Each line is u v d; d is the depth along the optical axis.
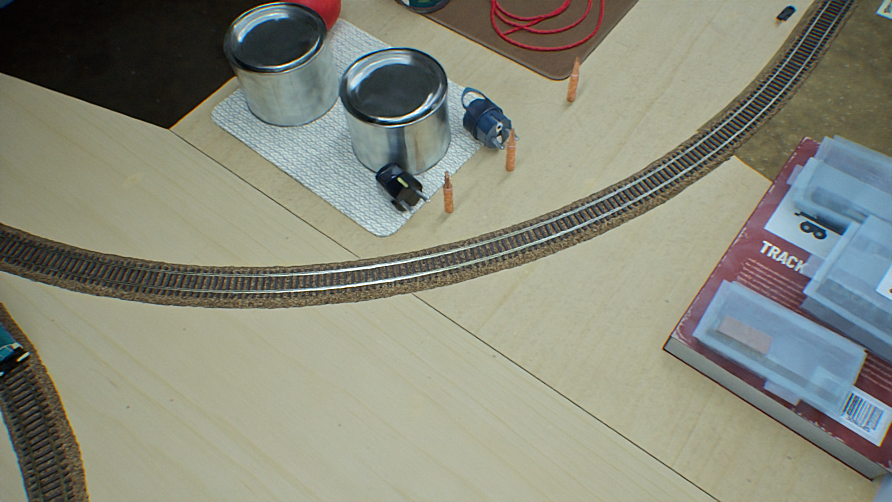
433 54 0.802
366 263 0.651
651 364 0.595
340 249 0.667
